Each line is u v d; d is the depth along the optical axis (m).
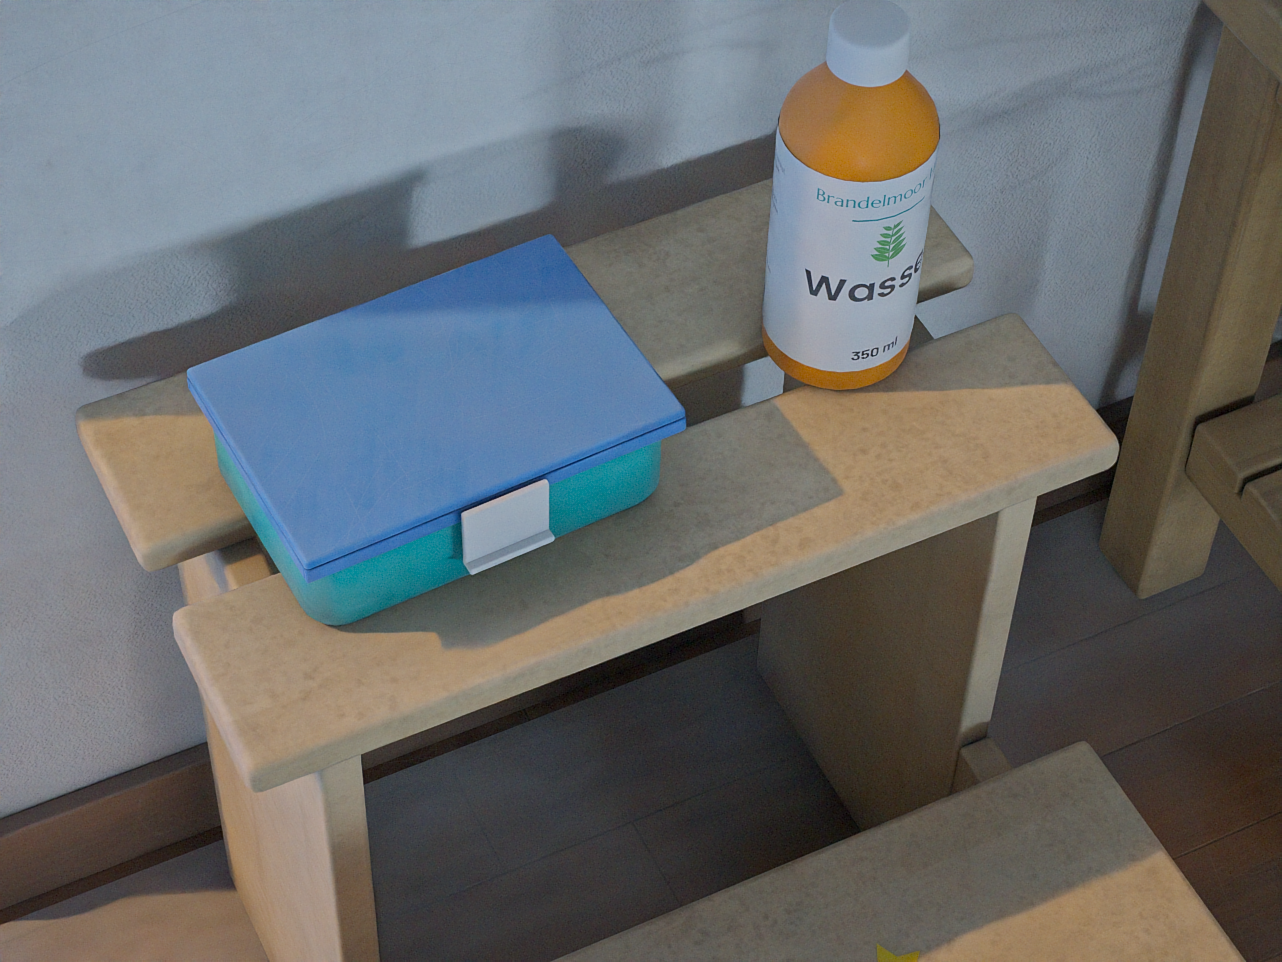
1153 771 1.443
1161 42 1.320
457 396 1.047
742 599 1.065
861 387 1.128
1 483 1.170
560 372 1.056
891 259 1.070
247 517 1.067
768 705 1.465
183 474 1.088
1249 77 1.243
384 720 1.015
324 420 1.038
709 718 1.458
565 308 1.079
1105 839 1.201
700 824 1.415
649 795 1.426
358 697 1.020
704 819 1.417
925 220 1.074
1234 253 1.309
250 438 1.031
